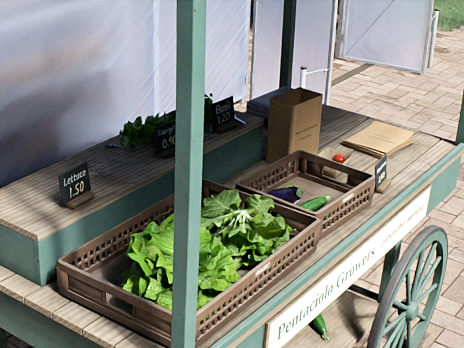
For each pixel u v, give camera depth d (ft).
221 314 6.042
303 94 8.642
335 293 7.224
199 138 4.764
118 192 7.083
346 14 19.624
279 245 6.834
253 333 6.278
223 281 6.235
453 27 23.068
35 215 6.775
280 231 6.625
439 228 8.692
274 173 7.964
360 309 8.956
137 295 5.983
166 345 5.935
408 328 9.192
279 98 8.472
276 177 8.363
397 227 7.944
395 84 18.630
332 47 15.075
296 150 8.476
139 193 7.299
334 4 14.644
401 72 19.423
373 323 8.229
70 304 6.501
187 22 4.380
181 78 4.573
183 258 5.146
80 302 6.452
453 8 24.882
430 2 18.214
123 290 6.048
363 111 17.107
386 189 8.055
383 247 7.812
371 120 9.685
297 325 6.802
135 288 6.210
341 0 19.651
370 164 8.584
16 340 10.509
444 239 8.990
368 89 18.328
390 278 8.186
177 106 4.679
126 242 7.317
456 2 25.773
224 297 5.965
